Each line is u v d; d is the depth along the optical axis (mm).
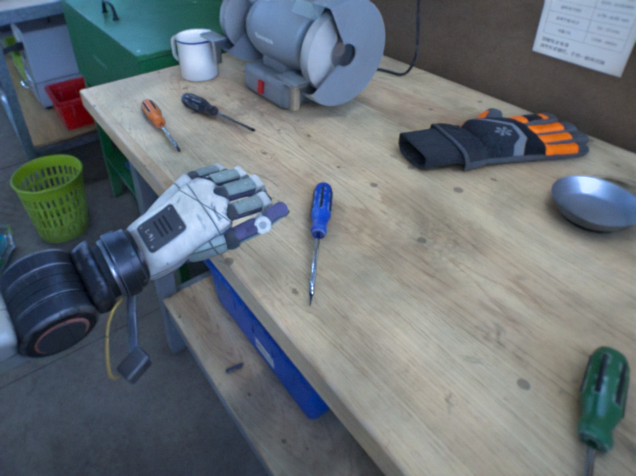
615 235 620
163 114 946
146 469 1206
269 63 980
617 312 521
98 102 999
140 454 1237
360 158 790
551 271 573
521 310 528
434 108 928
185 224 456
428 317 525
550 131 805
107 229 1977
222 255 613
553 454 406
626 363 442
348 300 547
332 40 823
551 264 582
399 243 621
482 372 468
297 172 762
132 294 450
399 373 471
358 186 726
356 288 561
